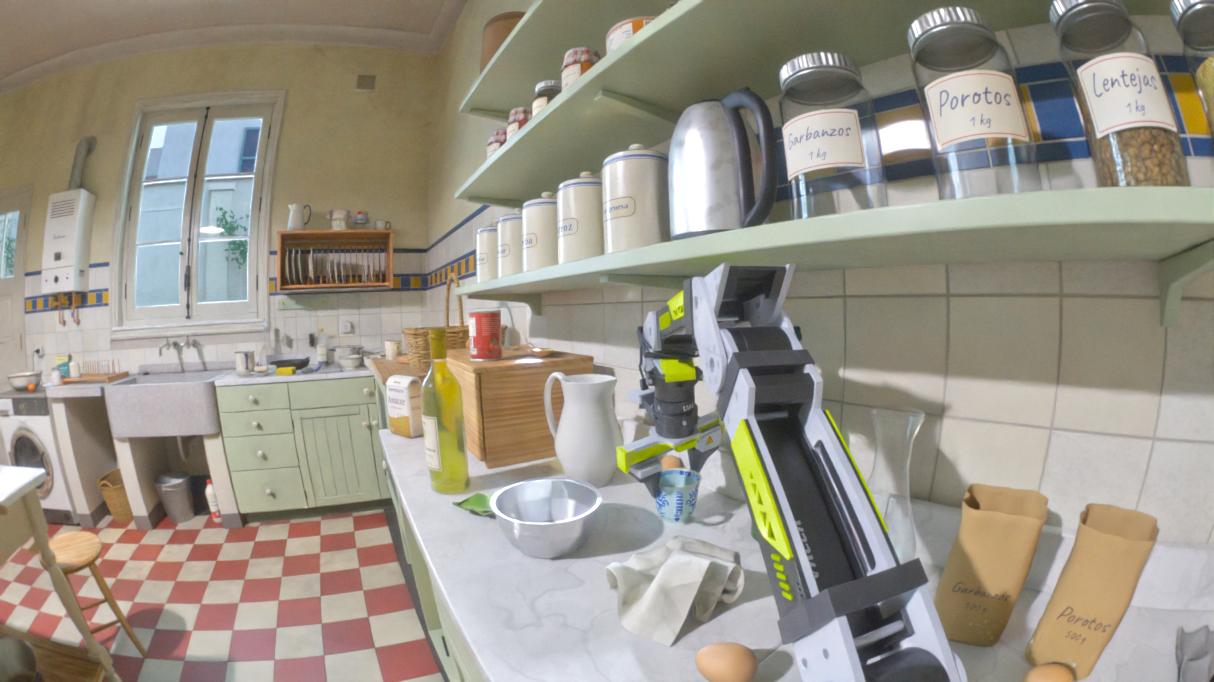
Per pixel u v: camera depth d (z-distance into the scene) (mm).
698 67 516
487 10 1813
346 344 2615
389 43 2590
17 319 1023
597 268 569
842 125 318
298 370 2157
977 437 365
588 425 731
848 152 319
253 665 841
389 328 2778
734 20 397
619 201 595
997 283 343
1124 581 99
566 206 733
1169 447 132
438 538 554
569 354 1017
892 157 441
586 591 441
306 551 1675
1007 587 209
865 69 445
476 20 1975
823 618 149
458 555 512
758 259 430
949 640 243
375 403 2214
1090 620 116
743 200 463
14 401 784
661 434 587
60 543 494
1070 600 145
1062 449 265
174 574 1133
